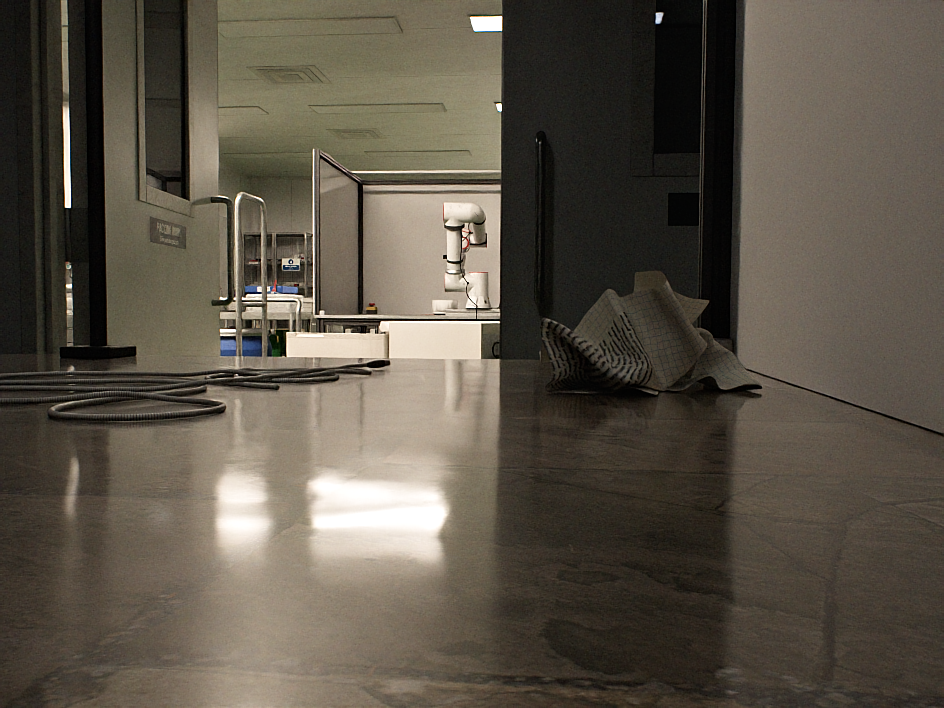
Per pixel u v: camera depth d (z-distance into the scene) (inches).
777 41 29.00
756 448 14.16
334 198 228.68
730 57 36.53
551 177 65.64
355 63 257.46
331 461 12.72
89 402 19.69
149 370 31.10
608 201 65.33
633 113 64.69
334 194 228.63
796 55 26.51
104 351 38.47
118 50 76.29
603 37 64.77
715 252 37.25
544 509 9.73
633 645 5.79
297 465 12.38
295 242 478.64
